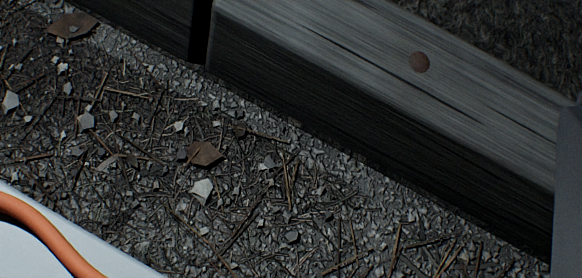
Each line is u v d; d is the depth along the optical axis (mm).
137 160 1210
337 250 1204
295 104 1241
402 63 1184
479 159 1167
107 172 1204
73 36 1262
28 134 1210
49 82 1239
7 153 1193
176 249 1179
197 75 1268
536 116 1181
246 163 1231
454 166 1194
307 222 1212
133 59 1266
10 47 1251
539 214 1186
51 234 376
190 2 1194
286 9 1192
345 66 1174
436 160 1200
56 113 1225
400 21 1206
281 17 1187
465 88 1183
